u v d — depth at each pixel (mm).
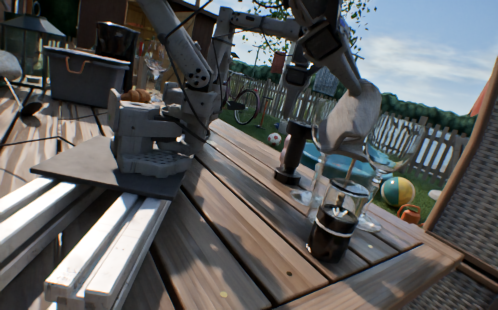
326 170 3106
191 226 310
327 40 286
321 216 301
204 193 399
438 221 658
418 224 2276
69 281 154
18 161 355
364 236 385
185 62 289
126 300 197
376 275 300
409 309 701
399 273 314
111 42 940
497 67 562
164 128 324
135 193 269
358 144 403
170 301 207
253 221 354
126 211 240
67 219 253
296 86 483
